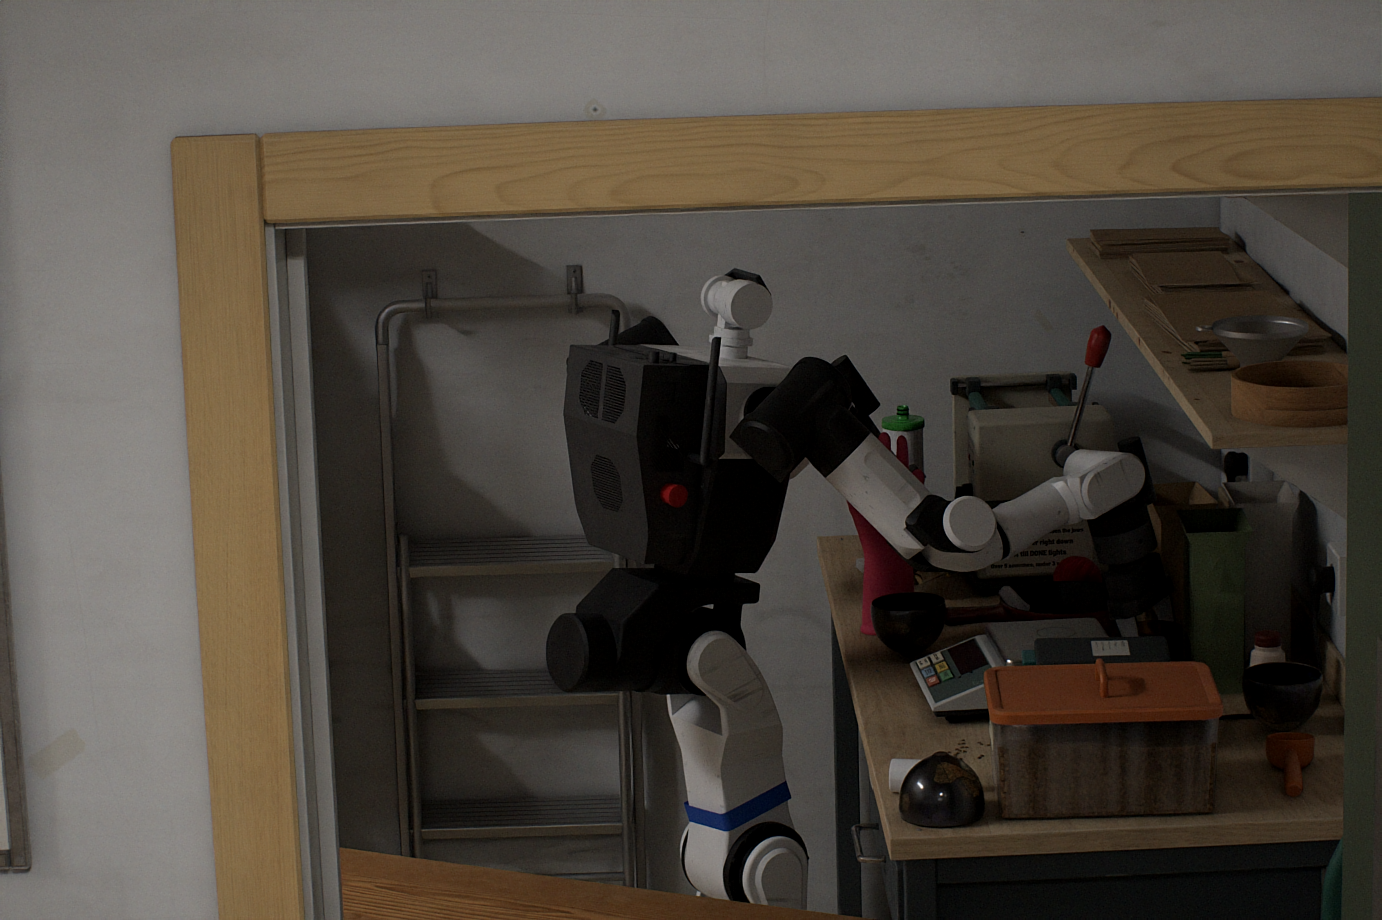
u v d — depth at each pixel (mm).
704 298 5486
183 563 2550
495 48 2482
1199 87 2500
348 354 6336
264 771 2569
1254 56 2497
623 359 5322
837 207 2511
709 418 5303
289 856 2582
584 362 5404
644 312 6335
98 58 2475
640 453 5298
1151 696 4897
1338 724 5242
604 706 6478
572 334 6339
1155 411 6395
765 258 6321
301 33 2476
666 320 6339
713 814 5557
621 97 2491
